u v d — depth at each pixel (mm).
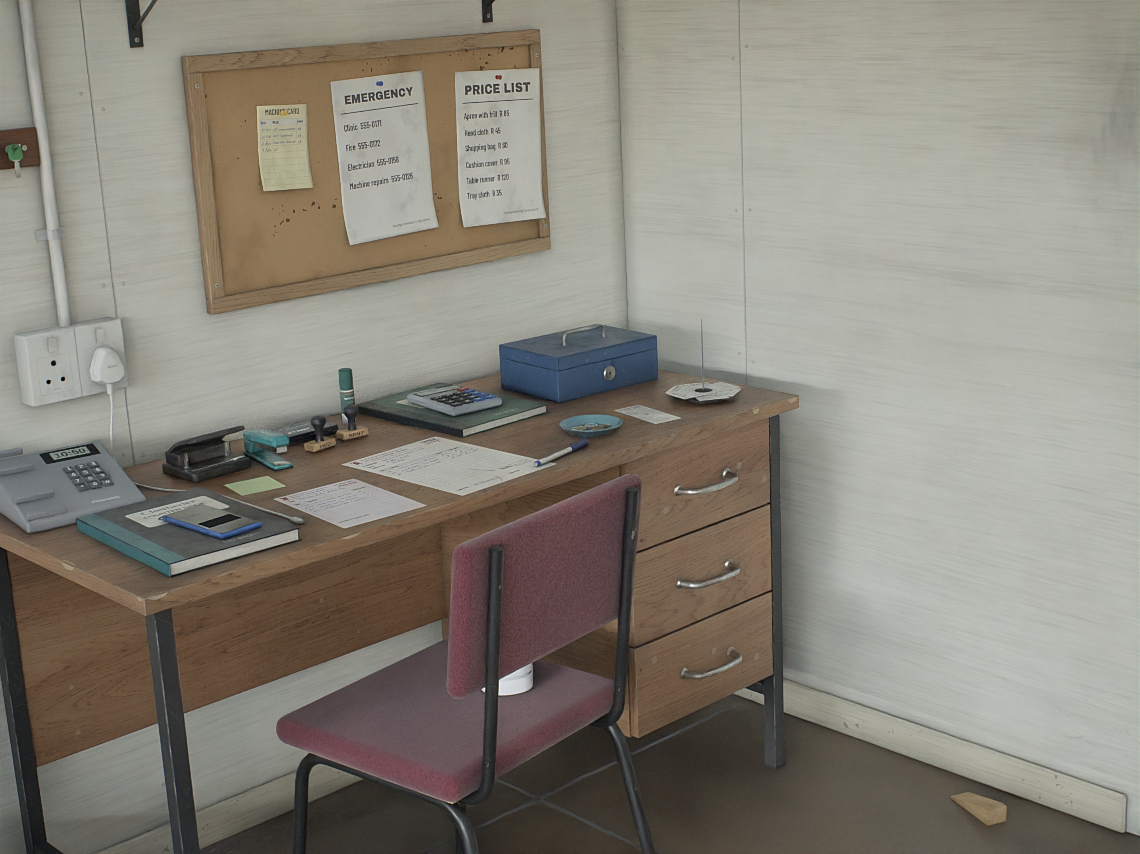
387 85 3100
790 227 3263
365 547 3170
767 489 3131
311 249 3044
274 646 3061
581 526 2398
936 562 3174
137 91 2774
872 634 3328
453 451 2849
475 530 3210
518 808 3186
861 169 3110
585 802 3197
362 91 3065
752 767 3304
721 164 3359
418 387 3282
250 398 3020
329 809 3217
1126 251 2754
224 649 2987
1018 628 3068
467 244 3293
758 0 3203
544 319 3483
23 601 2705
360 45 3039
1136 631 2889
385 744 2440
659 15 3396
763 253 3328
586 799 3208
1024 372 2945
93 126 2730
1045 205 2845
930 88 2964
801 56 3156
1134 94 2685
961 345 3030
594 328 3249
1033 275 2891
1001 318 2956
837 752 3349
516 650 2352
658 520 2936
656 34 3413
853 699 3401
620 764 2629
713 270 3435
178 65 2818
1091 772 3017
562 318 3518
